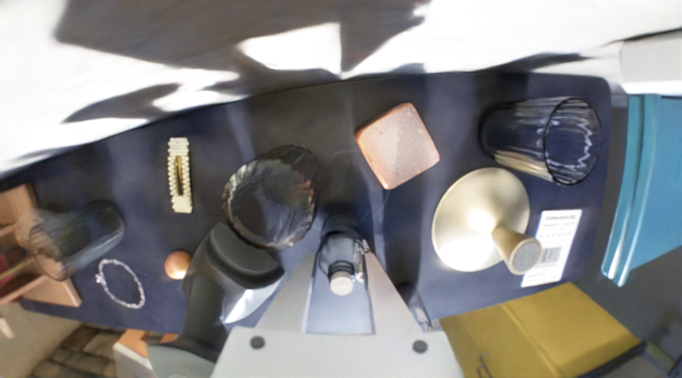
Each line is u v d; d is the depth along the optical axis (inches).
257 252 10.31
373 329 5.09
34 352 19.51
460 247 9.94
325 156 9.65
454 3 2.73
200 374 5.15
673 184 3.81
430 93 8.99
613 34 3.10
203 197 10.07
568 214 10.37
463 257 10.17
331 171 9.81
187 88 5.41
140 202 10.12
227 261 8.85
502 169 9.76
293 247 10.71
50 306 12.57
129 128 9.11
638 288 21.79
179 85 4.92
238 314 9.31
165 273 11.19
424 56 6.03
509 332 25.64
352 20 3.24
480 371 33.02
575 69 7.52
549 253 11.04
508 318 26.05
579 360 16.98
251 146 9.51
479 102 9.06
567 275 11.55
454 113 9.19
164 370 5.00
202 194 10.03
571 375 15.95
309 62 5.50
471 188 9.56
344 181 9.93
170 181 9.86
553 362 18.04
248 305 9.30
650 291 19.83
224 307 8.84
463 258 10.21
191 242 10.67
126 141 9.32
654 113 3.10
